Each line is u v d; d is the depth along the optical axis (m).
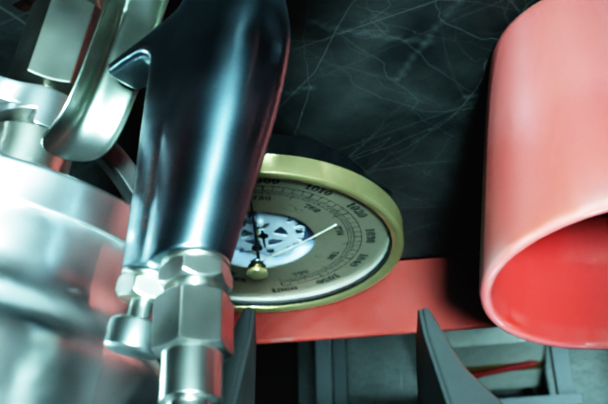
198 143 0.168
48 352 0.180
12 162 0.192
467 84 0.362
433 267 0.480
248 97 0.172
